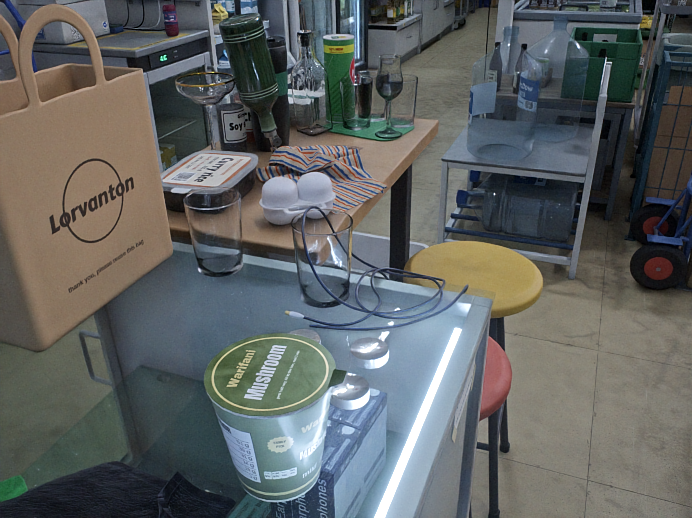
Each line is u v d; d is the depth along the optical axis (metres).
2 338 0.697
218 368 0.486
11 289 0.651
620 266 2.647
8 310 0.671
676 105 2.559
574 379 2.016
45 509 0.461
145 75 2.557
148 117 0.784
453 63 6.273
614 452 1.742
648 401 1.919
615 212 3.119
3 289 0.658
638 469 1.688
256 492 0.500
